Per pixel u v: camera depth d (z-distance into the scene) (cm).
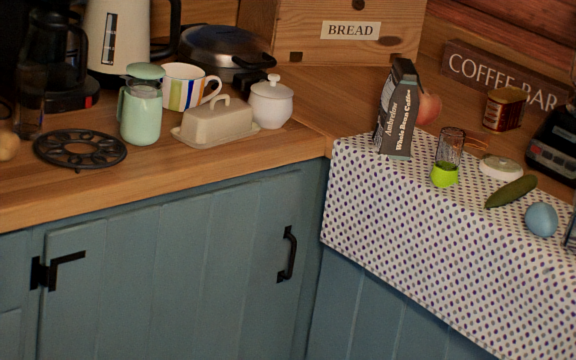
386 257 260.4
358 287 273.0
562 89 290.7
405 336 265.3
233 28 292.2
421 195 251.2
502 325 238.9
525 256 234.1
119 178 235.5
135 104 245.1
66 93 258.6
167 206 247.6
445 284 249.1
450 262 247.7
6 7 259.1
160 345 261.5
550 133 263.1
